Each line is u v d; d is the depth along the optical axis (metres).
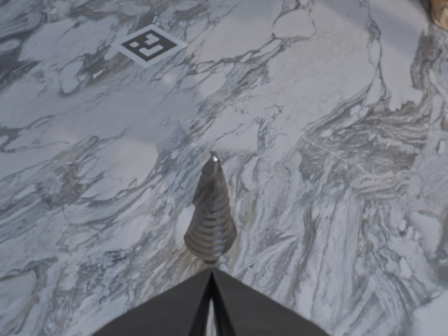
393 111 0.330
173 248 0.242
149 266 0.234
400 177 0.284
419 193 0.275
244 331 0.084
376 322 0.217
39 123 0.307
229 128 0.311
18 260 0.233
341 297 0.225
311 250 0.244
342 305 0.222
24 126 0.305
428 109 0.333
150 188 0.270
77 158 0.286
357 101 0.337
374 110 0.330
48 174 0.275
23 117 0.311
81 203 0.261
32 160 0.283
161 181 0.275
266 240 0.247
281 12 0.428
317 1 0.447
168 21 0.409
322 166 0.288
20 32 0.387
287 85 0.348
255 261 0.238
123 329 0.083
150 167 0.282
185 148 0.295
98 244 0.242
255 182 0.277
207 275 0.128
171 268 0.233
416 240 0.251
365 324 0.216
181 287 0.114
